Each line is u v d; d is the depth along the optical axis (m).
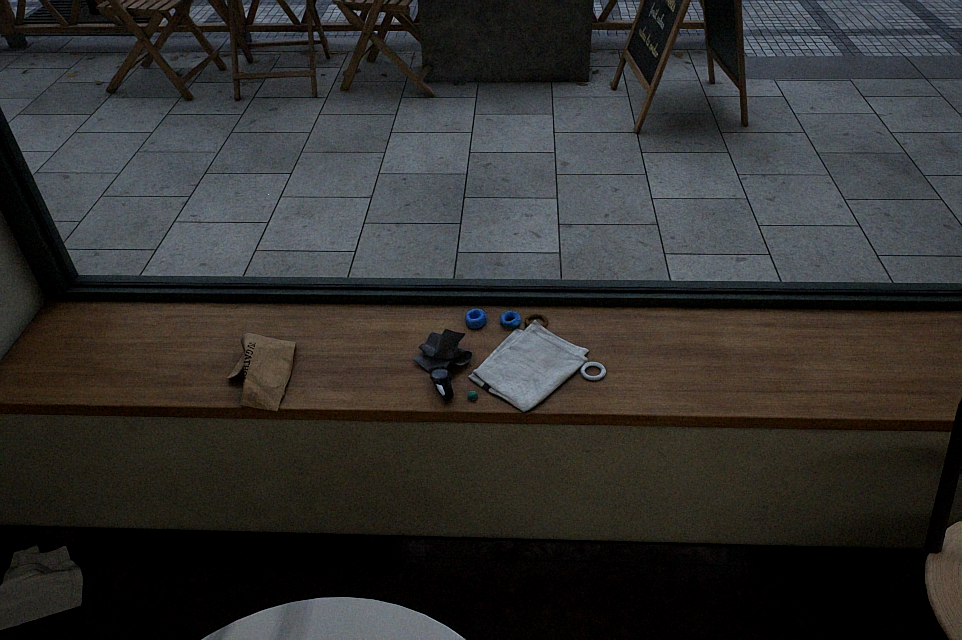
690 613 1.822
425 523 1.874
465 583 1.894
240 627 1.064
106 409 1.601
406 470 1.742
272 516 1.884
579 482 1.742
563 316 1.777
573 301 1.799
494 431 1.640
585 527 1.855
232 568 1.941
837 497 1.735
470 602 1.856
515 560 1.940
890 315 1.754
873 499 1.734
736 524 1.820
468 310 1.802
